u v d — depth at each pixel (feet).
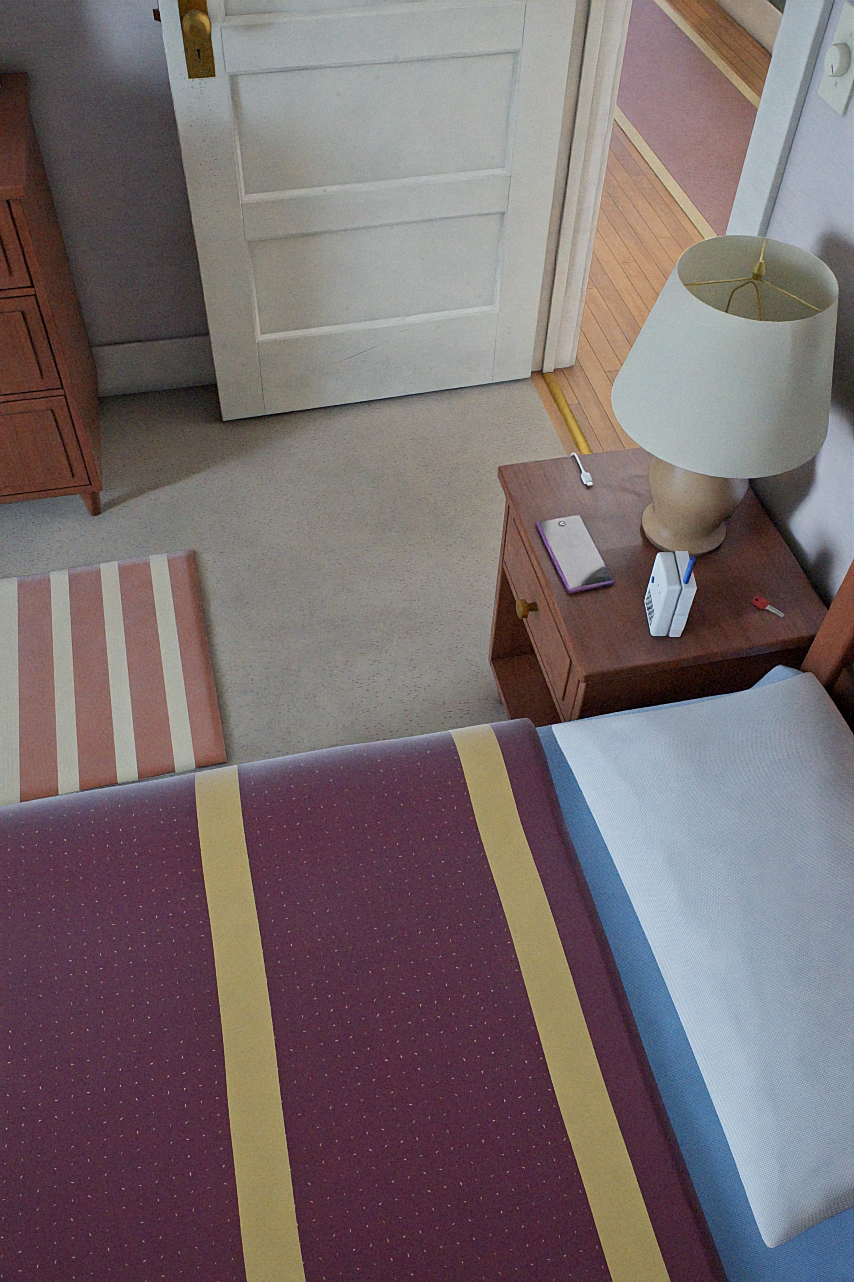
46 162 7.577
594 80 7.615
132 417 8.949
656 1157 3.509
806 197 4.838
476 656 7.361
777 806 3.918
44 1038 3.717
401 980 3.883
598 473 5.658
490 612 7.628
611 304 10.234
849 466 4.837
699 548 5.228
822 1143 3.260
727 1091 3.415
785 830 3.849
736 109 13.054
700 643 4.906
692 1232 3.369
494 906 4.079
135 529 8.085
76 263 8.197
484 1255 3.319
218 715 6.957
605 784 4.120
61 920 3.997
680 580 4.708
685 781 4.014
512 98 7.461
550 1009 3.823
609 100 7.753
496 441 8.864
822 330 4.193
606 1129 3.562
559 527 5.337
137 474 8.488
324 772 4.399
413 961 3.931
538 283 8.657
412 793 4.353
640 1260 3.316
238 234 7.672
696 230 11.177
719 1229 3.400
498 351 9.075
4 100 6.744
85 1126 3.534
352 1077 3.657
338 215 7.761
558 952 3.960
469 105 7.435
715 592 5.118
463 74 7.262
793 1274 3.323
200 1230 3.344
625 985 3.912
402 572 7.862
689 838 3.865
